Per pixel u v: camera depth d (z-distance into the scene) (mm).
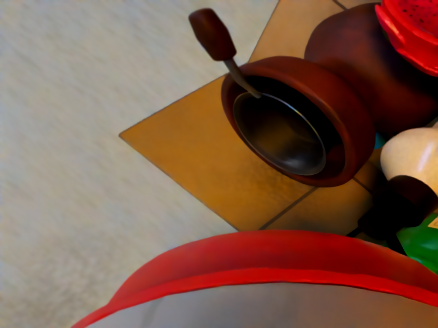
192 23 269
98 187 422
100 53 450
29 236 391
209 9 267
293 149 376
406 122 383
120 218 423
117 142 437
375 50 339
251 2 528
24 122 409
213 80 481
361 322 55
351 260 100
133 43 465
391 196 280
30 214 395
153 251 427
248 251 98
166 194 444
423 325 58
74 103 430
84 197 416
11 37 420
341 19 347
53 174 410
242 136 380
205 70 487
